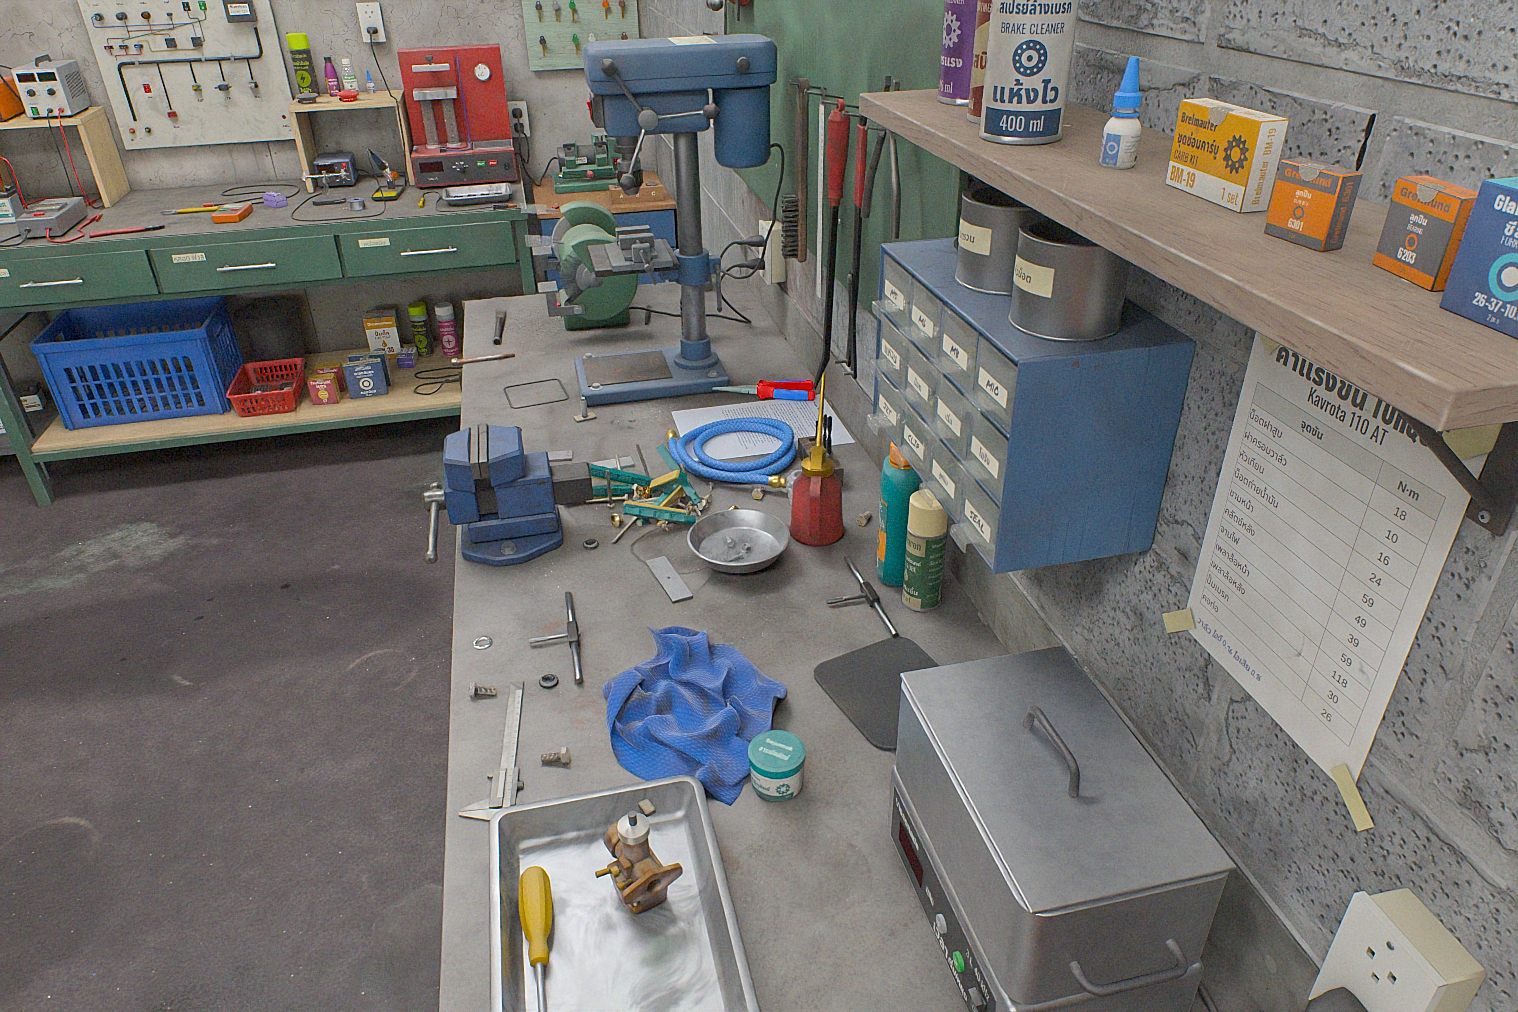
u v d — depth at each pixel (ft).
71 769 7.643
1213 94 2.582
